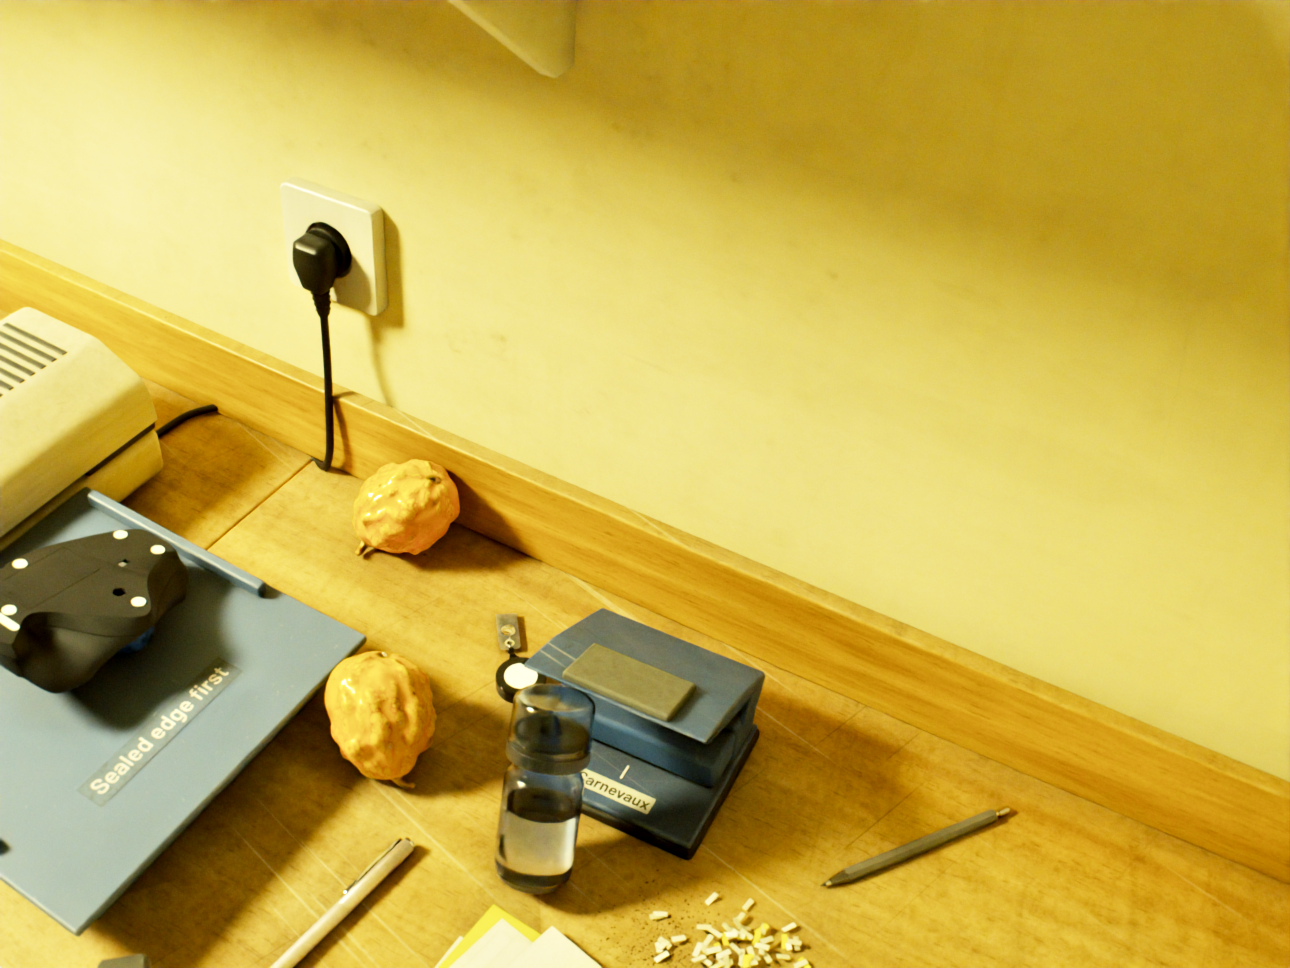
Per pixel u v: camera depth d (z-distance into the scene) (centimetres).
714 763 73.2
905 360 70.9
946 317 68.2
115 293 100.8
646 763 76.7
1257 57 53.1
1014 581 75.5
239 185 89.6
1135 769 74.8
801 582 81.4
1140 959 69.6
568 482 87.2
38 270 103.4
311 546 90.5
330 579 88.2
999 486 72.4
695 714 69.0
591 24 68.8
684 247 74.0
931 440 73.0
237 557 89.1
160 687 74.0
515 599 88.2
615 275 77.6
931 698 79.8
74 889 63.2
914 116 62.8
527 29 63.1
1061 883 73.4
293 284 92.5
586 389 83.9
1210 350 61.7
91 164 96.9
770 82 65.6
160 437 98.3
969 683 77.6
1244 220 57.3
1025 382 67.9
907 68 61.6
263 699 74.1
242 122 86.0
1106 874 74.0
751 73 65.9
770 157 68.1
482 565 90.4
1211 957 69.7
